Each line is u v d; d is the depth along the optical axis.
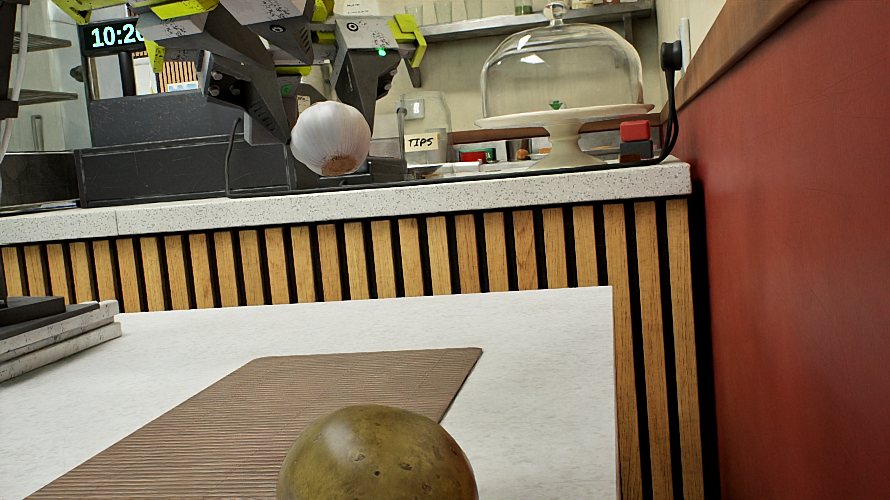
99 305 0.903
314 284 1.259
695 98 1.185
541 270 1.194
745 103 0.620
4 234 1.339
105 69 4.343
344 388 0.645
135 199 1.529
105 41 1.566
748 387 0.723
